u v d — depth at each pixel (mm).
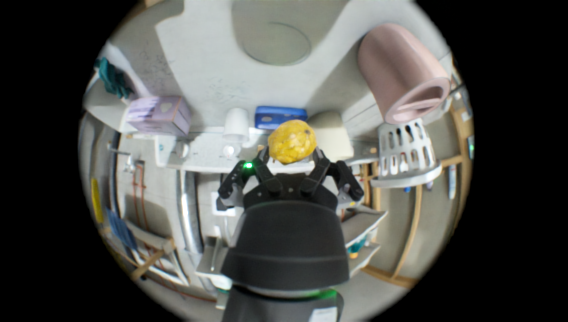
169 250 238
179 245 324
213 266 226
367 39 63
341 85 171
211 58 109
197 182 491
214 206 449
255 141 362
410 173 169
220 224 462
